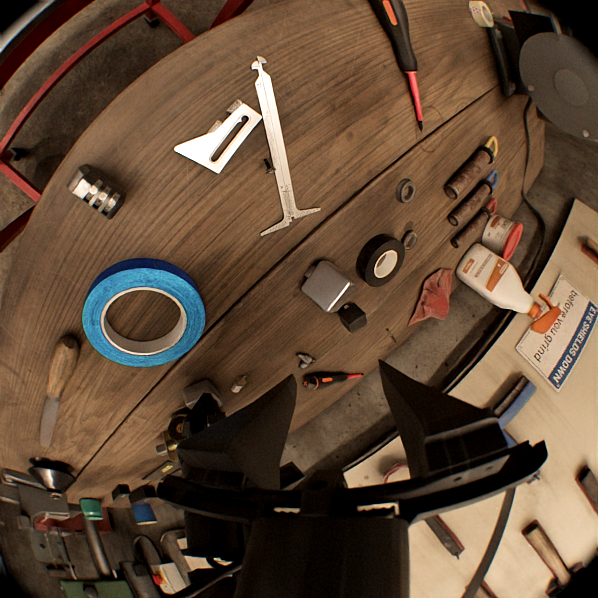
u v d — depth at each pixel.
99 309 0.168
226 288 0.244
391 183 0.254
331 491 0.060
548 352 0.332
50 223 0.121
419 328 0.567
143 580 0.415
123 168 0.133
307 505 0.055
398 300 0.424
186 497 0.086
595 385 0.217
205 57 0.103
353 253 0.297
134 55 0.430
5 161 0.310
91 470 0.334
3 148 0.272
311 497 0.057
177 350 0.236
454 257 0.443
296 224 0.235
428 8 0.092
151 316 0.220
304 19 0.099
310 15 0.097
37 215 0.111
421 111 0.200
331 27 0.110
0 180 0.402
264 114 0.152
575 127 0.108
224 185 0.180
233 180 0.181
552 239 0.413
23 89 0.234
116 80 0.471
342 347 0.427
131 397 0.269
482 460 0.050
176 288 0.196
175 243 0.191
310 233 0.257
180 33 0.358
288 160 0.189
